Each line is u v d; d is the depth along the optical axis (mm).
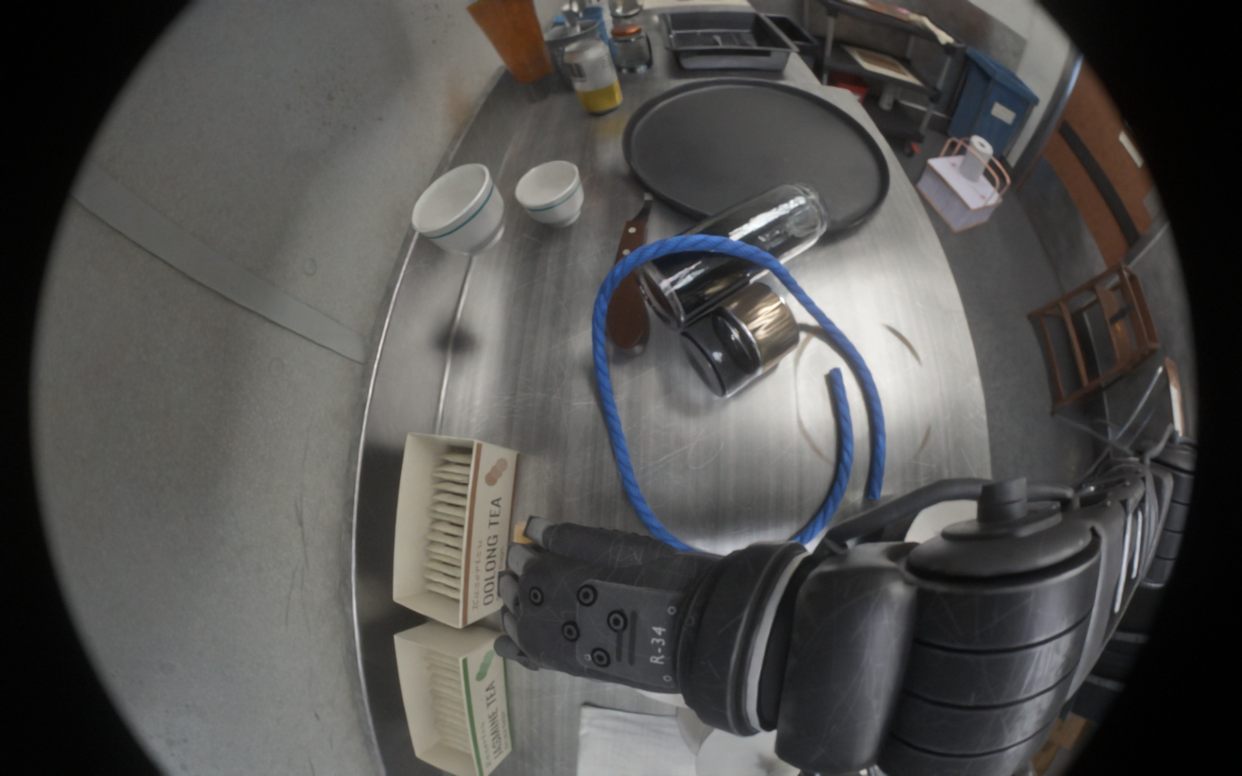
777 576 82
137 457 72
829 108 348
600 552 127
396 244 316
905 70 841
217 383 142
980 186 912
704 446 294
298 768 103
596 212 382
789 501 266
